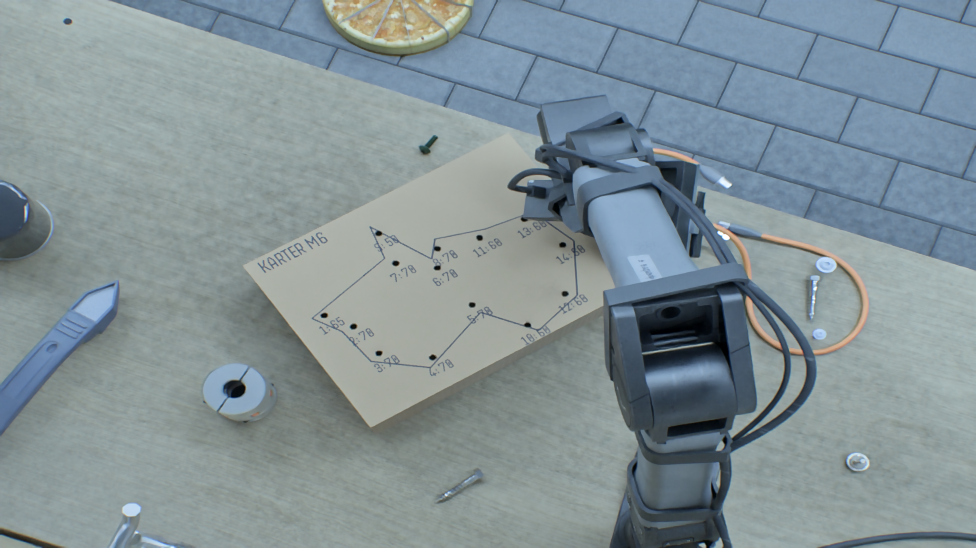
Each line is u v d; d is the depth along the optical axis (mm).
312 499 1385
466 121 1482
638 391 1021
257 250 1445
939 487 1400
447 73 2429
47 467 1389
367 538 1377
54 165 1463
